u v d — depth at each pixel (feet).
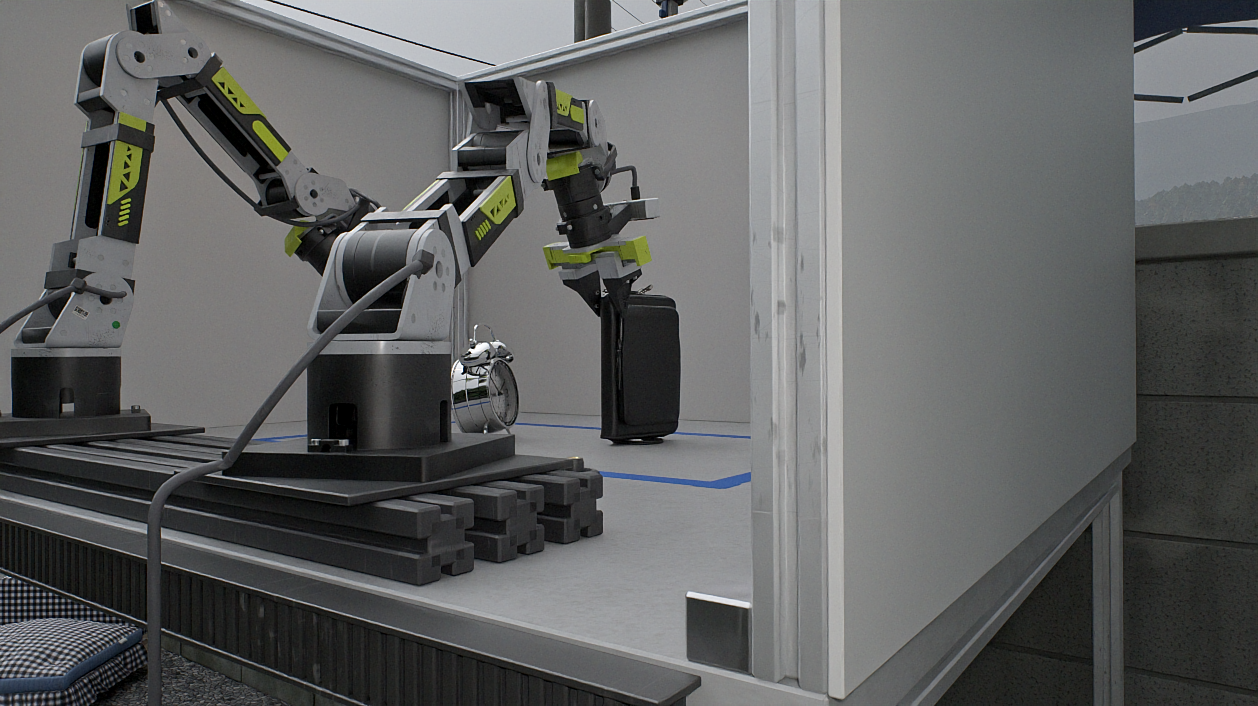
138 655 8.854
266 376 5.006
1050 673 4.104
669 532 1.872
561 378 5.675
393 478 1.631
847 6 0.980
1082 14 2.491
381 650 1.284
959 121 1.374
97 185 3.028
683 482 2.601
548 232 5.741
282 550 1.669
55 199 4.117
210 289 4.736
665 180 5.189
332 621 1.356
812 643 0.979
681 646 1.140
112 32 4.330
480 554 1.621
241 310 4.882
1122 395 3.296
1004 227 1.636
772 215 1.008
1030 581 2.081
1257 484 3.615
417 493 1.591
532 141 2.615
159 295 4.511
